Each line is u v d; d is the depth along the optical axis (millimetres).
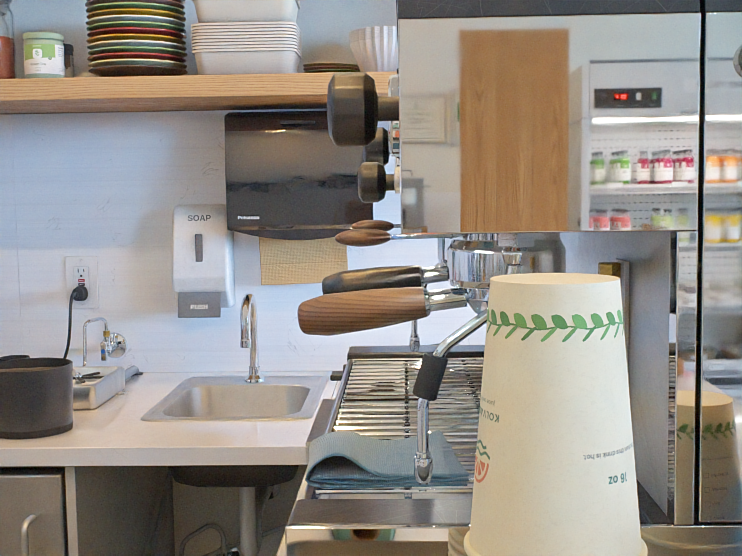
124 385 1964
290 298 2132
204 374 2119
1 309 2155
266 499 2070
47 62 1845
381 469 704
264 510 2188
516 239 634
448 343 651
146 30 1838
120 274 2139
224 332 2143
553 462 450
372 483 689
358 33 1840
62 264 2141
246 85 1808
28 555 1521
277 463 1511
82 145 2117
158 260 2134
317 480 688
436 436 789
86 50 2110
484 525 472
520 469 456
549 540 451
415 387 654
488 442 472
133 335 2150
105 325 2092
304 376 2063
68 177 2124
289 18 1844
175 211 2065
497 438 466
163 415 1723
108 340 2095
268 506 2187
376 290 804
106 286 2142
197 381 2030
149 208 2124
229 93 1811
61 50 1868
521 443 456
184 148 2110
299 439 1548
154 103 1927
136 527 1893
